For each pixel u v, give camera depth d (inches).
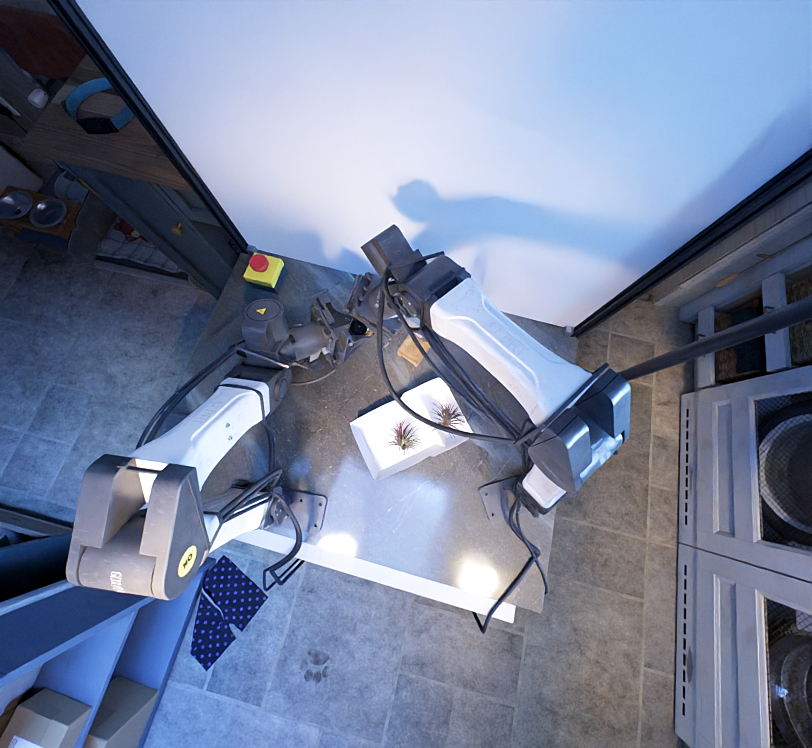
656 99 13.28
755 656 40.27
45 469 56.09
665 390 62.37
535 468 19.38
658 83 12.79
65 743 32.25
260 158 21.98
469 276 15.92
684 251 19.24
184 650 49.57
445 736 47.47
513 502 27.46
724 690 42.93
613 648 50.87
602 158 16.05
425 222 23.57
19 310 63.86
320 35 14.30
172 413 26.56
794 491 40.74
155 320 63.93
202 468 14.44
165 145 22.03
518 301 30.11
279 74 16.37
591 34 11.99
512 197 19.58
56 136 31.28
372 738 47.22
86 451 57.04
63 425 58.14
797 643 39.12
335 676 49.11
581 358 63.75
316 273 33.37
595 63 12.73
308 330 23.11
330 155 20.22
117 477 12.21
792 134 13.18
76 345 62.20
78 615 32.64
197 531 13.50
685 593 51.35
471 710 48.36
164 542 11.92
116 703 42.09
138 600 37.40
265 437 28.84
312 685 48.75
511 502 27.45
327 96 16.77
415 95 15.60
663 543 55.11
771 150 13.88
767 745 37.31
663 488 57.52
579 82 13.43
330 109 17.39
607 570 53.80
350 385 30.28
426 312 16.22
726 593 45.55
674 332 65.69
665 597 52.92
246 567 52.77
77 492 55.22
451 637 50.79
